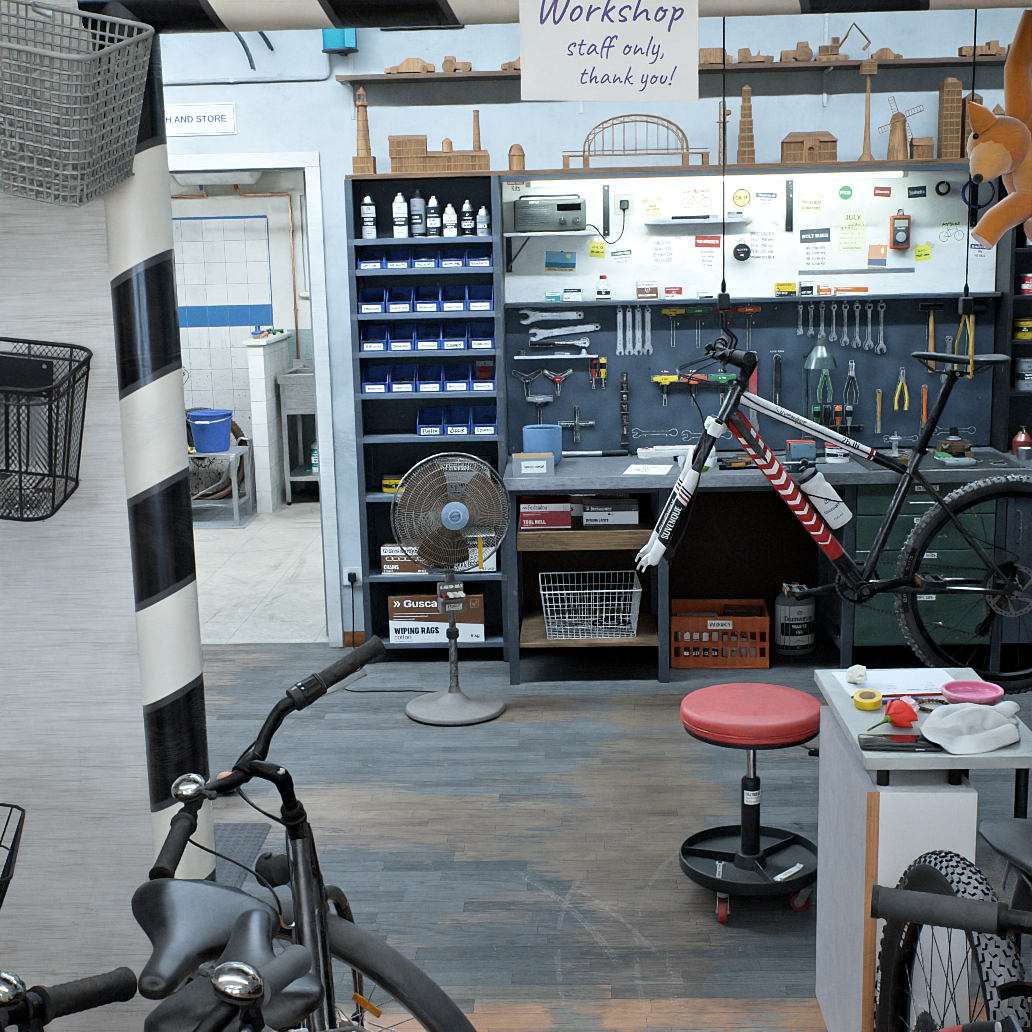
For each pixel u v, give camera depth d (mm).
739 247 5958
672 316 6036
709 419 4254
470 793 4650
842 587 4339
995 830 2083
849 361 6048
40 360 2588
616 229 5997
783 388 6079
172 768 2717
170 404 2606
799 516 4240
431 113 5947
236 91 5959
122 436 2631
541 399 6103
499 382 5868
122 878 2804
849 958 2936
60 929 2829
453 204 5996
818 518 4240
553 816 4447
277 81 5945
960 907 1464
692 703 3774
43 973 2849
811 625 6095
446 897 3914
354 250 5790
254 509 9791
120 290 2557
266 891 3978
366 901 3902
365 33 5897
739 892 3688
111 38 2469
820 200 5945
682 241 5997
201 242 10182
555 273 6041
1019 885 2042
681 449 6017
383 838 4314
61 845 2796
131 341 2568
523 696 5630
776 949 3584
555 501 5759
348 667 2410
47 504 2487
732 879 3771
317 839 4319
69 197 2321
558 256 6027
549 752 5006
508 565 5688
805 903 3778
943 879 2374
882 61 5683
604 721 5314
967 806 2729
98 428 2637
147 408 2589
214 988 1383
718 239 5990
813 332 6030
